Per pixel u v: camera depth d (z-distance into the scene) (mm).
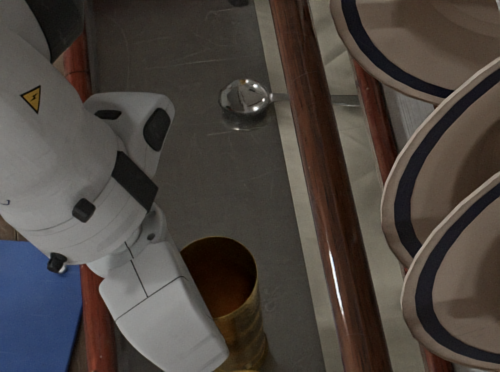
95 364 957
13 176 676
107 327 977
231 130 1125
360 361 425
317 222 460
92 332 972
